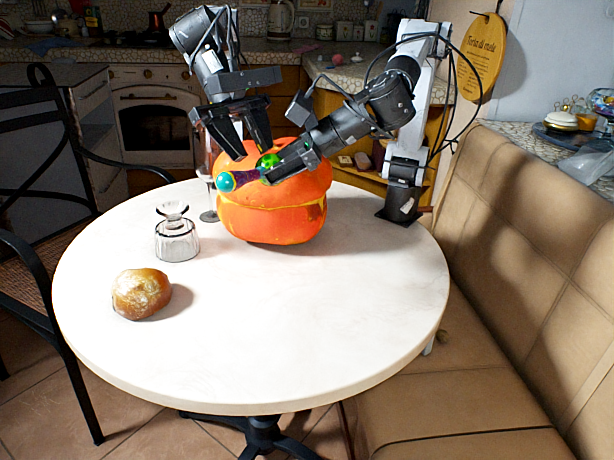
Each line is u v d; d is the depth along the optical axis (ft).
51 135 5.326
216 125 2.158
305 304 2.450
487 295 3.811
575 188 3.022
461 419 2.883
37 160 5.468
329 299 2.497
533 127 4.311
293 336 2.227
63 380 4.830
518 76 4.517
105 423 4.389
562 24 4.253
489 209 3.906
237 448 4.213
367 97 2.064
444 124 5.690
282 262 2.804
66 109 5.186
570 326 2.879
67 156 5.480
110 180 6.433
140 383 1.936
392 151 3.124
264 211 2.621
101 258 2.766
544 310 3.150
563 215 3.012
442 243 4.666
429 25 2.487
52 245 4.586
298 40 8.897
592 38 4.310
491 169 3.895
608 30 4.268
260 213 2.631
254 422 3.847
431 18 6.056
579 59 4.414
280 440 3.971
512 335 3.457
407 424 2.846
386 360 2.108
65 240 4.686
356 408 3.469
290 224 2.678
